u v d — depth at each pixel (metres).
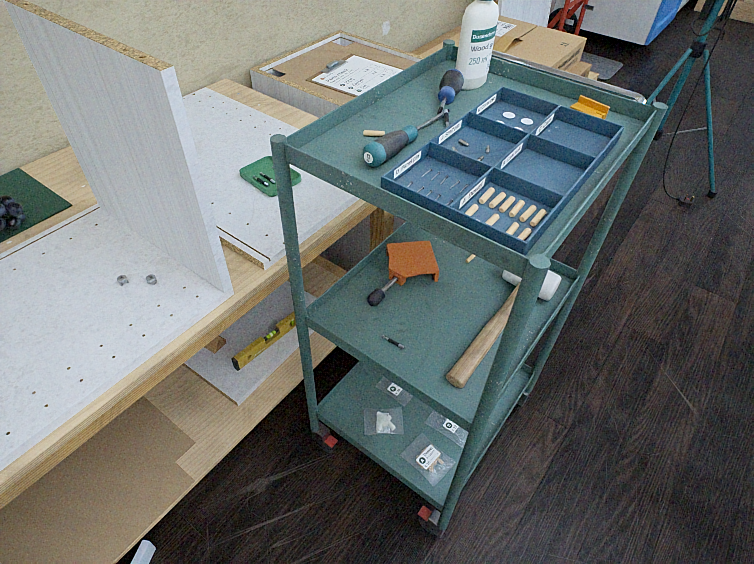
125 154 0.735
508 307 0.920
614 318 1.604
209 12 1.275
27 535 0.961
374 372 1.263
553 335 1.132
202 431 1.120
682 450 1.298
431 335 0.909
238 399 1.158
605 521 1.171
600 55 3.067
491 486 1.221
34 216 0.951
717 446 1.309
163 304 0.790
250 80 1.482
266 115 1.213
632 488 1.227
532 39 1.904
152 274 0.818
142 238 0.896
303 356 0.988
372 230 1.241
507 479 1.234
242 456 1.257
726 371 1.473
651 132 0.761
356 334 0.906
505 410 1.198
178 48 1.252
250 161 1.074
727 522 1.177
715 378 1.455
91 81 0.666
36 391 0.678
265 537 1.128
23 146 1.069
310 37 1.597
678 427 1.344
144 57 0.574
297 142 0.680
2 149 1.040
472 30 0.752
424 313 0.945
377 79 1.419
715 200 2.060
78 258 0.856
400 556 1.109
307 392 1.088
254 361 1.232
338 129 0.725
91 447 1.085
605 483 1.233
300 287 0.846
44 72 0.745
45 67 0.732
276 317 1.330
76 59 0.656
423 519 1.116
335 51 1.556
